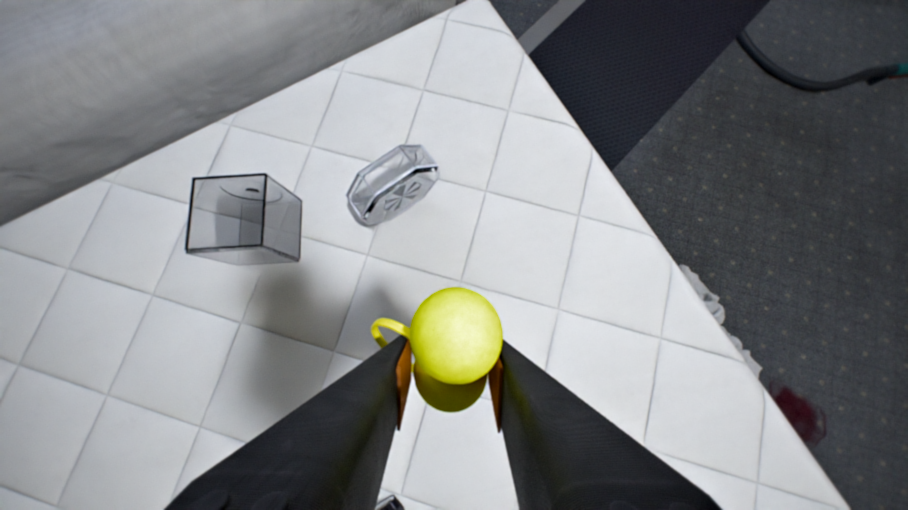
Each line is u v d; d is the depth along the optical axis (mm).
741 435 327
